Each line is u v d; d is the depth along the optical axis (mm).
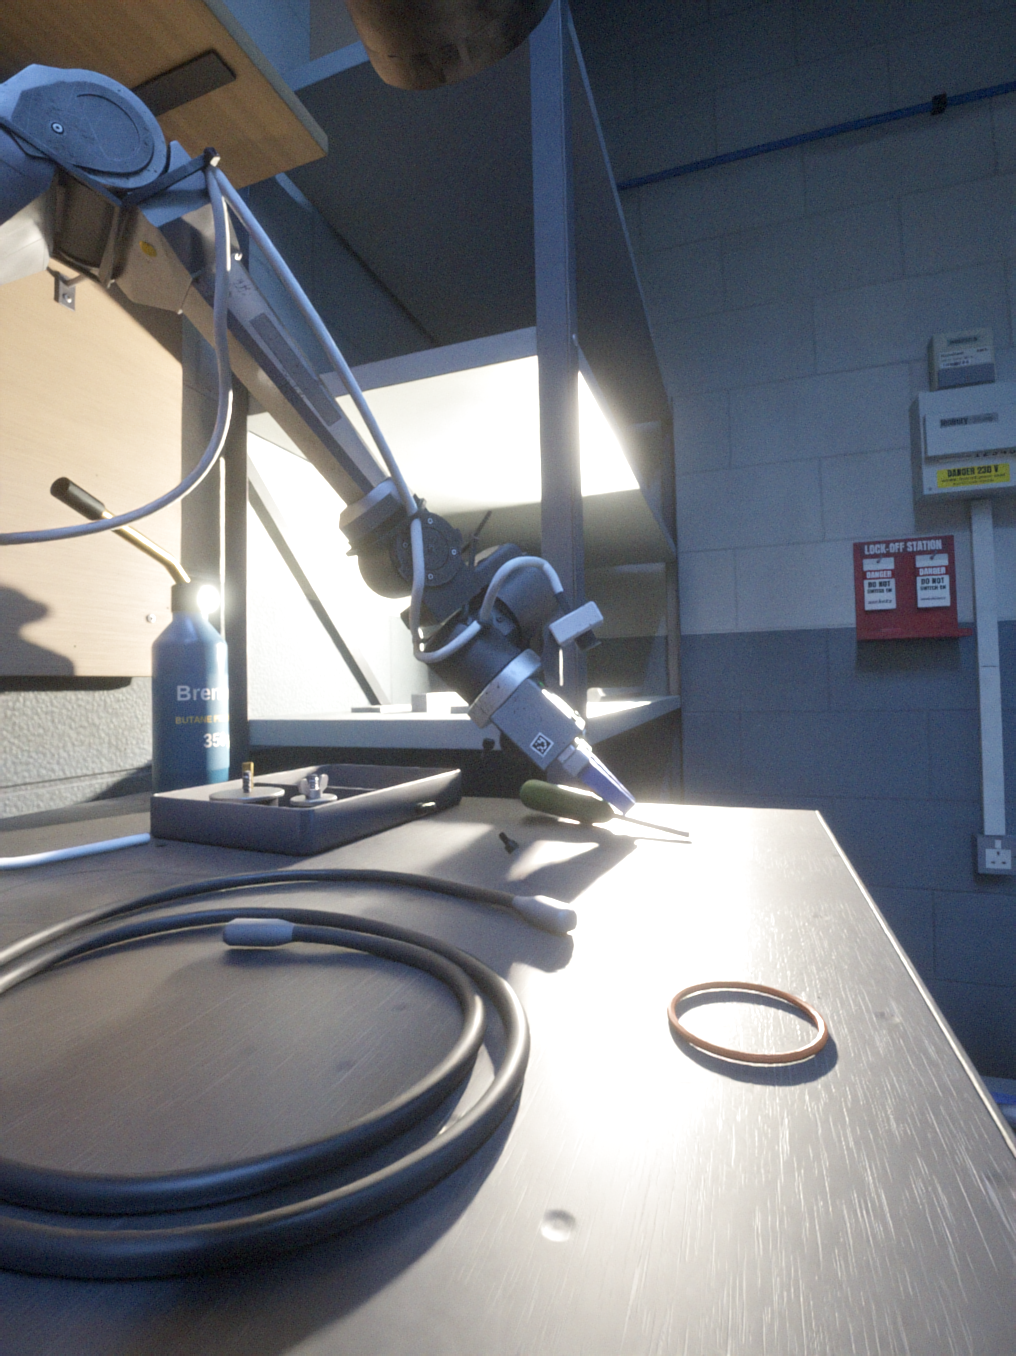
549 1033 186
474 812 523
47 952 232
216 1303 102
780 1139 139
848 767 1643
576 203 958
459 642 440
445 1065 160
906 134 1621
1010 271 1537
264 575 864
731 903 293
